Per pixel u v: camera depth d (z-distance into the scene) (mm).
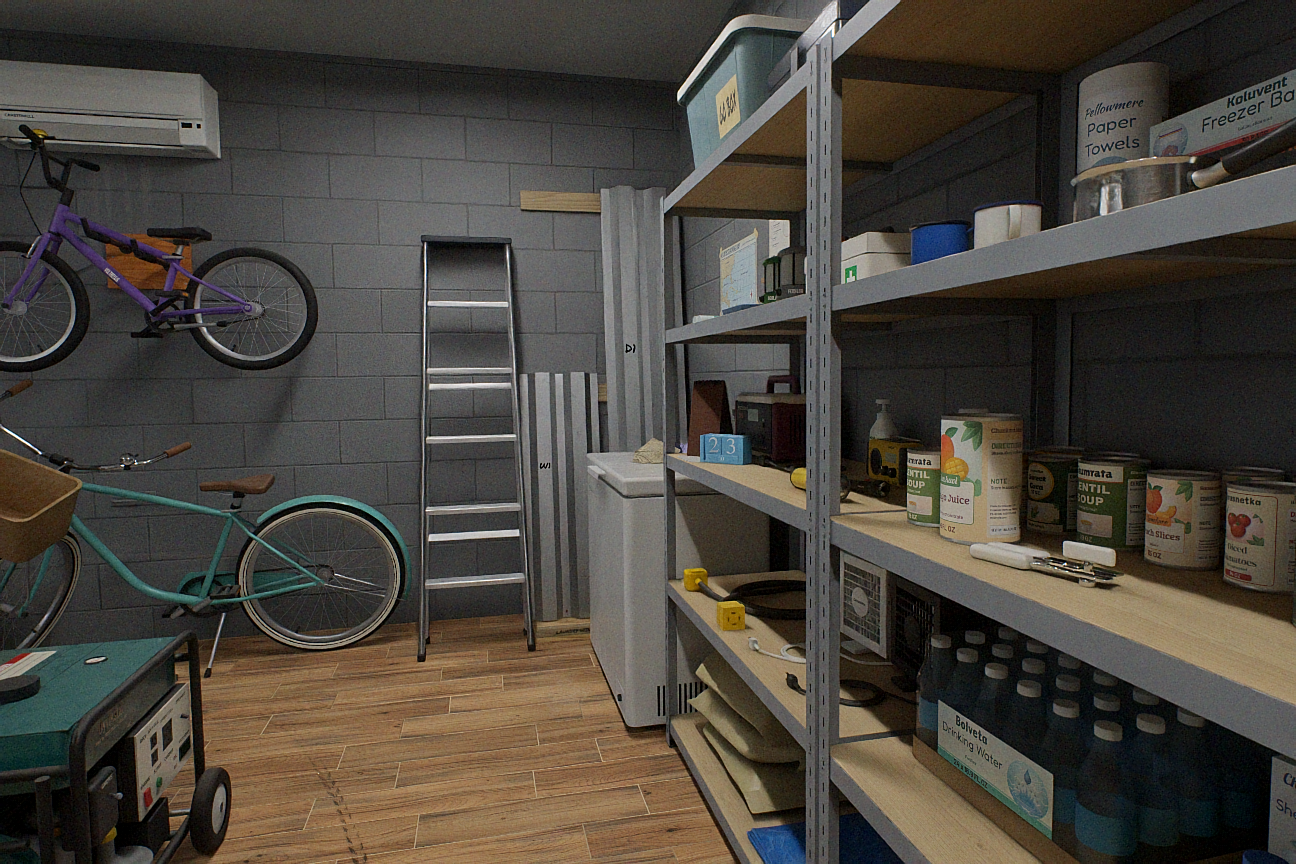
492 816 2023
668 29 3209
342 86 3436
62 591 3170
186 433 3378
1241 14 1023
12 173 3168
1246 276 1017
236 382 3411
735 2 2962
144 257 3017
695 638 2466
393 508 3600
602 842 1904
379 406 3557
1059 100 1331
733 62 1830
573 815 2023
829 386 1228
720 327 1780
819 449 1287
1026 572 900
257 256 3110
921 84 1291
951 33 1160
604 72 3653
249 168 3370
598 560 2952
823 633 1273
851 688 1540
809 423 1306
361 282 3505
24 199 3183
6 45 3135
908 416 1844
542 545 3588
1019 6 1077
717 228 3257
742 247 2954
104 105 3041
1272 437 998
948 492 1067
